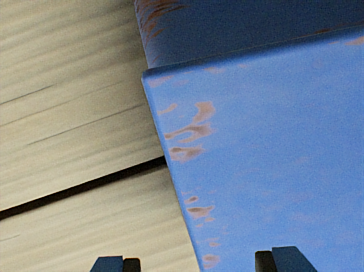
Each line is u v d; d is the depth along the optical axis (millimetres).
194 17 222
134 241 335
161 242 338
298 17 212
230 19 218
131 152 306
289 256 95
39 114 290
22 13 264
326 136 215
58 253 334
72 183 312
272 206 229
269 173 221
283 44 198
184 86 199
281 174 222
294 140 214
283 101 206
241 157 216
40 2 262
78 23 269
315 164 221
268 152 216
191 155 213
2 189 310
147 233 333
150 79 197
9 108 287
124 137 301
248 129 210
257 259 96
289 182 224
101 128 297
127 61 281
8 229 322
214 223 230
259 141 213
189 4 230
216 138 211
